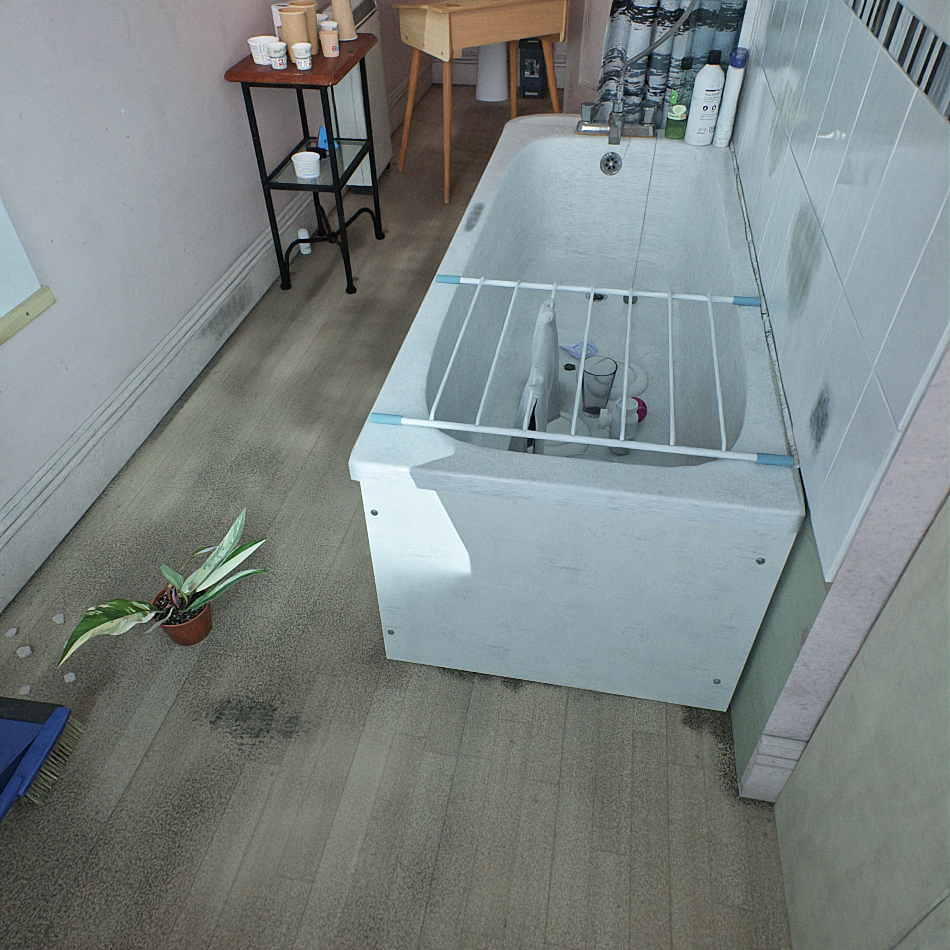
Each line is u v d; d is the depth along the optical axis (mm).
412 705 1490
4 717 1480
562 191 2440
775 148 1637
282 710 1486
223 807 1346
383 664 1563
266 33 2621
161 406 2186
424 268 2920
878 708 951
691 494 1122
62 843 1306
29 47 1612
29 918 1223
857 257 1016
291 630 1630
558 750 1417
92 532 1861
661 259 2474
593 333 2254
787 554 1165
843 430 989
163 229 2138
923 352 780
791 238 1391
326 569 1760
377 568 1375
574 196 2445
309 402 2262
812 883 1117
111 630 1387
